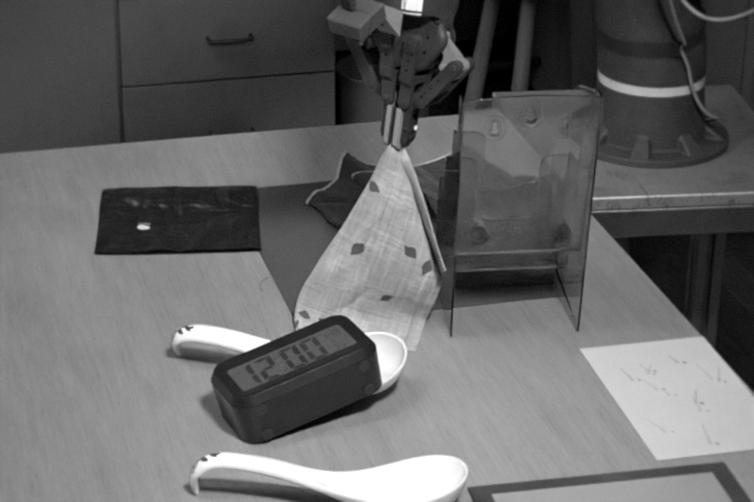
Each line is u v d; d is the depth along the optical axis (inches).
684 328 70.91
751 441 63.47
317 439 63.34
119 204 79.99
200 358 68.35
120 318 71.10
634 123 95.11
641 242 163.39
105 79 157.77
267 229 78.44
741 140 98.05
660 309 72.31
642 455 62.66
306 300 70.30
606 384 66.88
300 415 63.14
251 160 85.19
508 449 62.90
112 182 82.75
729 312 151.52
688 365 68.22
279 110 162.91
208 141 87.19
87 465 61.69
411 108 66.90
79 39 155.81
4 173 83.51
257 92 161.72
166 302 72.35
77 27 155.35
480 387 66.67
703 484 60.87
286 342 64.65
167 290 73.28
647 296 73.30
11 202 80.67
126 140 160.43
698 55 94.56
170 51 158.24
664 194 91.58
